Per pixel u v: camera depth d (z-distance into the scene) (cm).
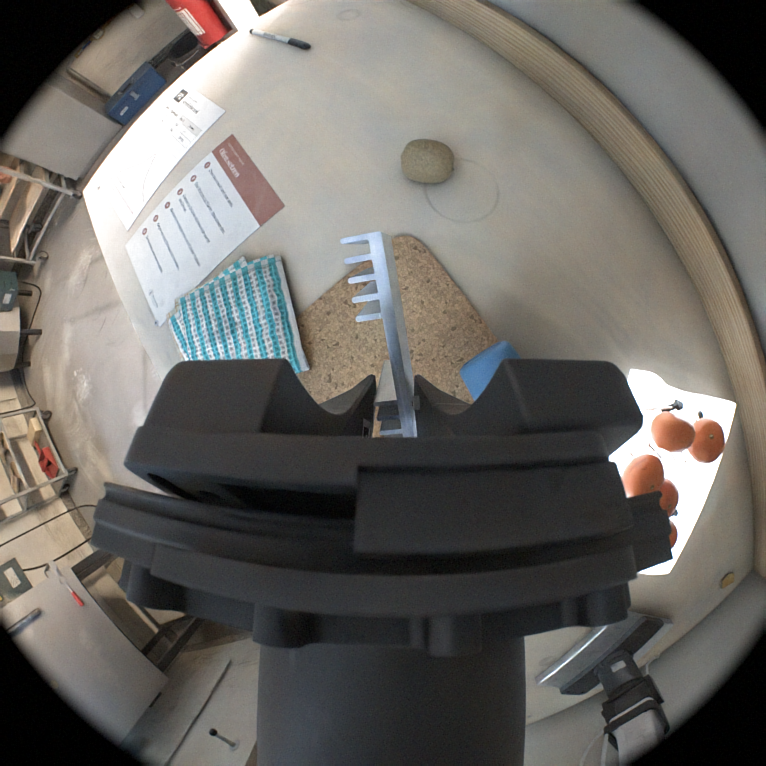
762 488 22.1
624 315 25.6
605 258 25.2
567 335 26.7
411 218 27.0
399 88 25.1
